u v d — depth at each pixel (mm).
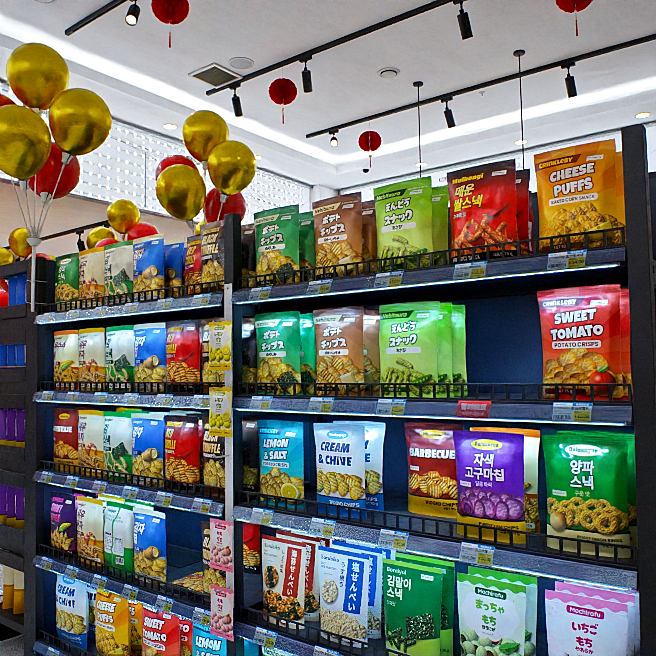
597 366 1163
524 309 1601
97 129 2300
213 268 1792
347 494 1493
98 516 2113
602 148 1199
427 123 7168
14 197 5987
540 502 1557
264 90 6259
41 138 2134
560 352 1205
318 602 1631
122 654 2009
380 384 1415
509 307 1625
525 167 7483
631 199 1106
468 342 1690
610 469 1156
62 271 2286
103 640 2039
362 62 5706
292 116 6922
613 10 4875
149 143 6775
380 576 1526
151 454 1937
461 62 5722
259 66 5755
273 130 7324
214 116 2950
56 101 2261
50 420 2365
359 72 5901
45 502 2333
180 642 1893
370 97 6456
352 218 1531
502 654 1255
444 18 4986
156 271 1964
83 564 2123
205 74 5868
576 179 1208
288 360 1621
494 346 1645
